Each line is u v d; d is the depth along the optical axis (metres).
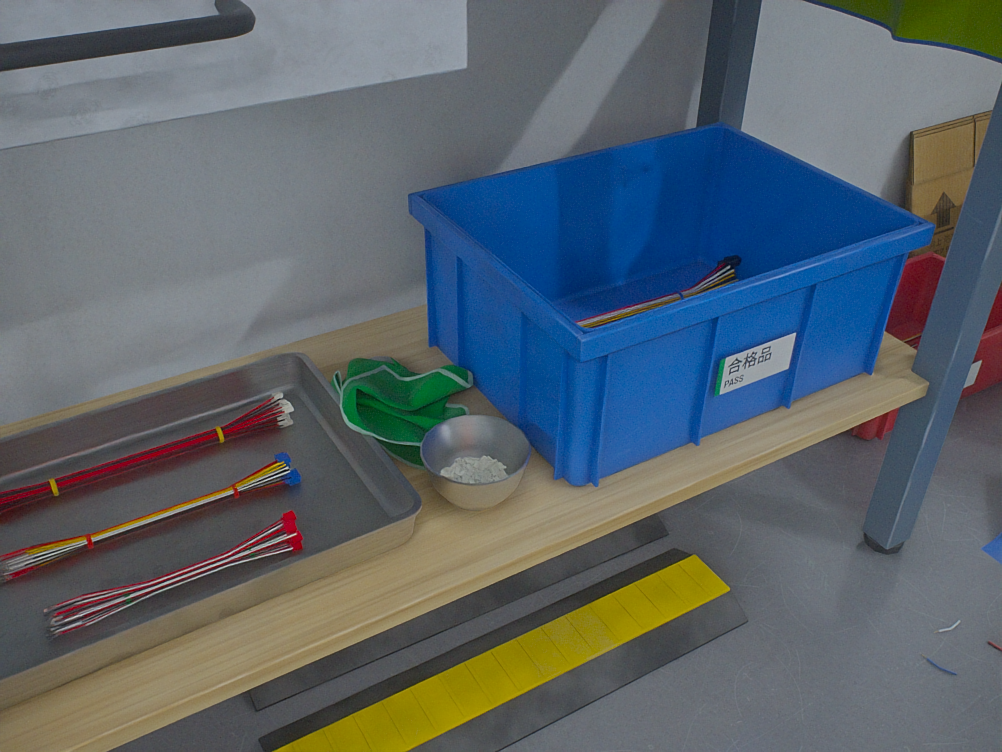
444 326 0.994
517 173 0.993
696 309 0.792
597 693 0.964
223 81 0.446
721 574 1.101
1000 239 0.893
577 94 1.120
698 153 1.110
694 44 1.171
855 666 0.999
